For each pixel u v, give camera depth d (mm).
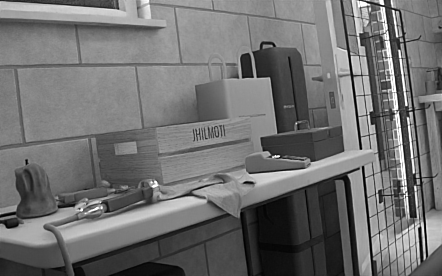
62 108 1499
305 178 1304
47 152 1450
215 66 2035
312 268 2024
